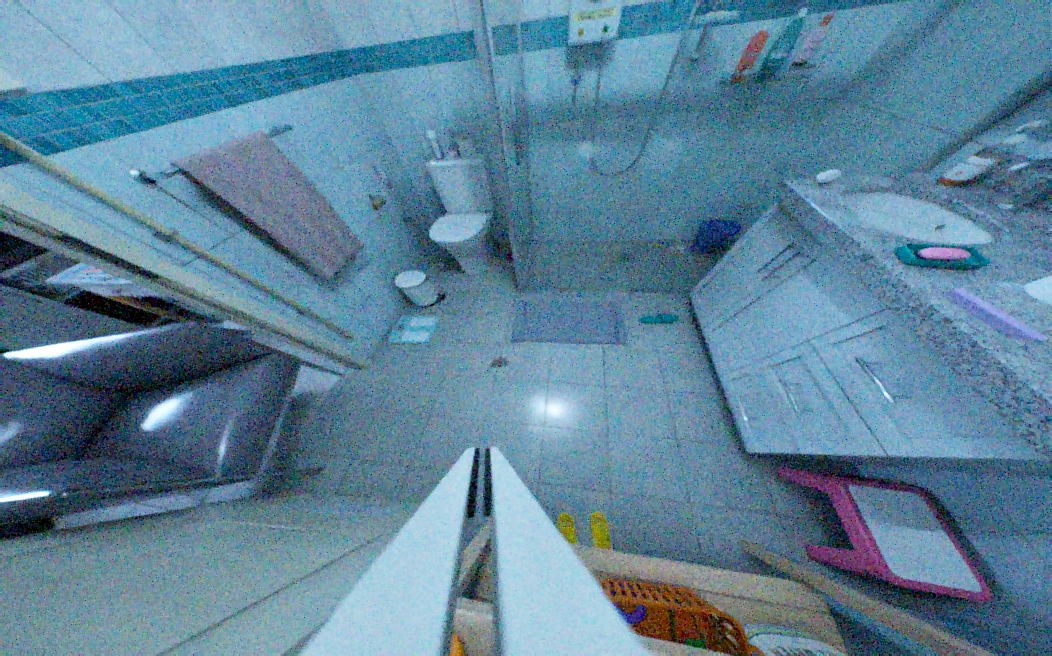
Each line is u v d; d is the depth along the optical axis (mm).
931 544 688
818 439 703
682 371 1285
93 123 575
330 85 1117
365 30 1113
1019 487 631
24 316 1367
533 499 53
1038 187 594
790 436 777
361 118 1294
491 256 2071
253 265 897
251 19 832
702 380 1245
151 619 330
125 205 601
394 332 1621
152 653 276
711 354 1311
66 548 505
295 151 999
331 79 1119
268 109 900
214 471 793
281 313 1002
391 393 1366
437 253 2199
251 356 1034
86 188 553
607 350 1408
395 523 753
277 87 921
